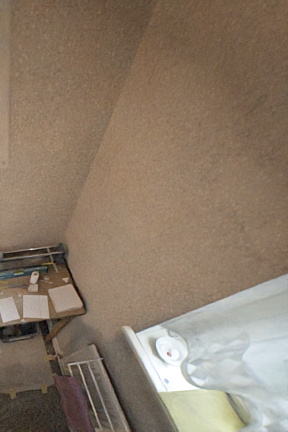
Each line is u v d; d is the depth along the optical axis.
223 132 0.362
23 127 0.628
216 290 0.409
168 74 0.444
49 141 0.677
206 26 0.365
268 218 0.320
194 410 0.535
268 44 0.296
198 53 0.383
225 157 0.364
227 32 0.338
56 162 0.747
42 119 0.617
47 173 0.782
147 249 0.569
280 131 0.296
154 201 0.524
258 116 0.316
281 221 0.307
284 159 0.296
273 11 0.287
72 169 0.782
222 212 0.380
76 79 0.545
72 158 0.743
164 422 0.595
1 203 0.878
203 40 0.373
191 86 0.403
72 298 0.962
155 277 0.555
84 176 0.818
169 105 0.451
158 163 0.498
